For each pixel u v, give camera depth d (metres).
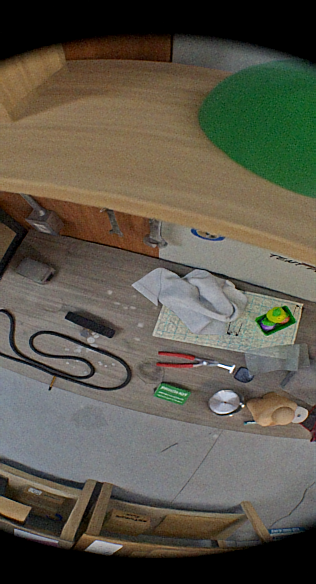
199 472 1.595
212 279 0.866
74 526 0.904
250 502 1.521
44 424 1.661
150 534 1.286
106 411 1.685
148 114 0.139
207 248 0.710
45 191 0.138
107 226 0.744
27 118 0.141
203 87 0.147
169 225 0.625
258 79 0.084
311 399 0.838
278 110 0.087
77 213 0.693
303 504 1.488
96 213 0.662
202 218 0.127
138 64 0.156
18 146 0.135
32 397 1.696
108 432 1.657
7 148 0.135
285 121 0.090
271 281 0.830
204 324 0.854
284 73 0.075
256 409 0.743
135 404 0.847
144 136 0.135
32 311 0.898
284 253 0.138
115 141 0.134
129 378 0.851
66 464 1.602
